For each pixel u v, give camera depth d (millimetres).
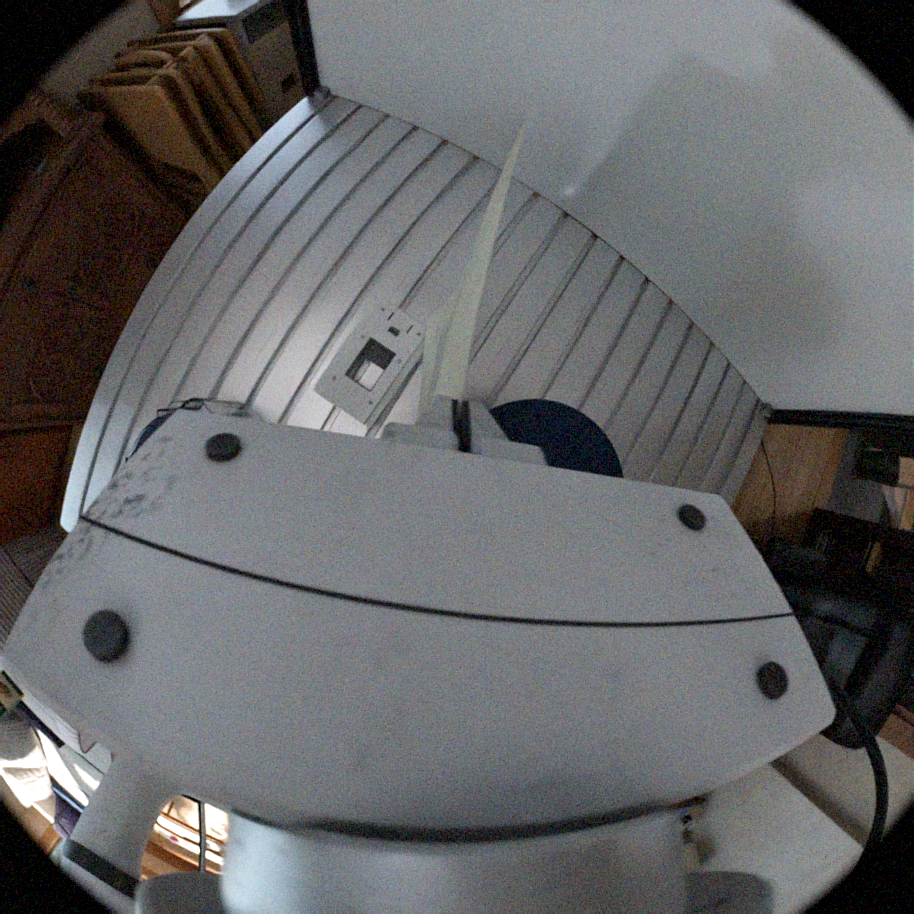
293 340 417
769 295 330
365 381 436
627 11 117
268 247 407
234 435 56
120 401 384
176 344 391
